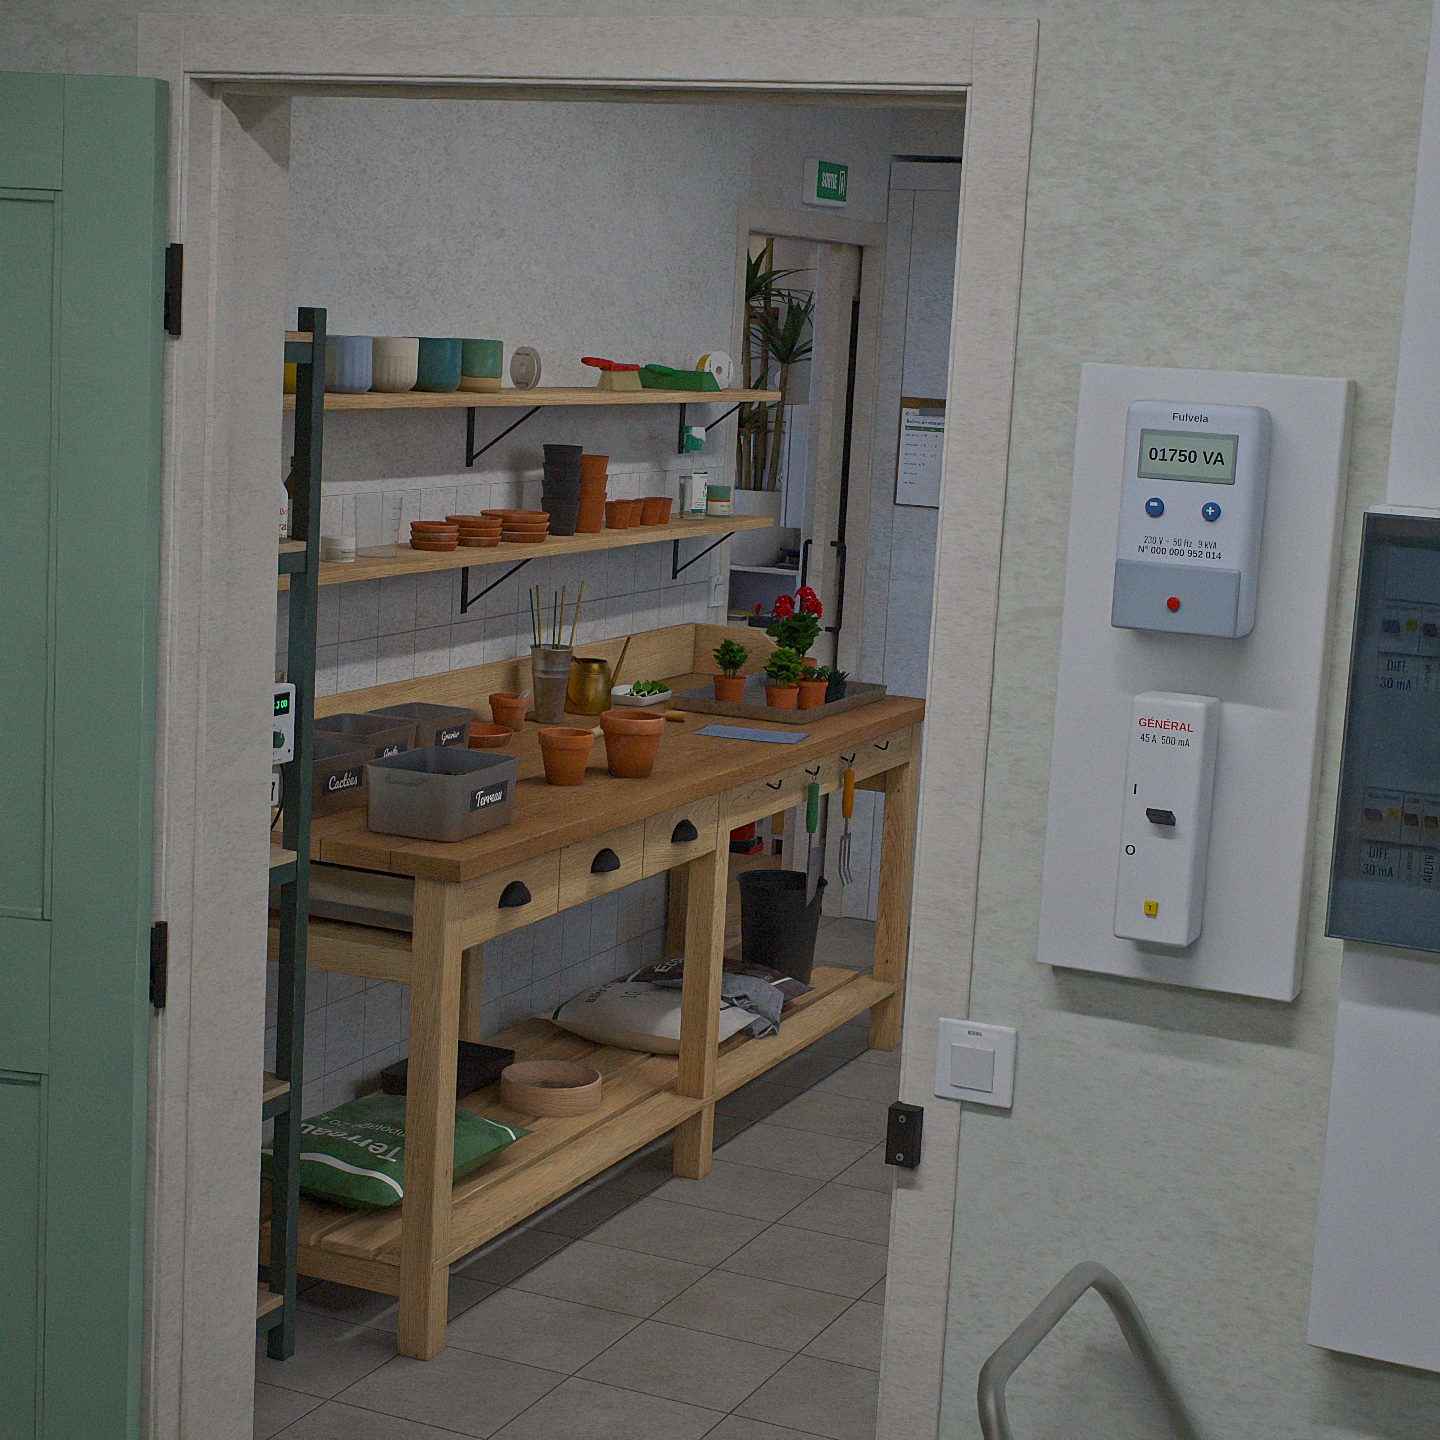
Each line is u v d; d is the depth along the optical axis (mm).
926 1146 2635
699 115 6481
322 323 4230
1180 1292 2549
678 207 6431
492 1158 5055
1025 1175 2602
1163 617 2361
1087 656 2465
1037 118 2469
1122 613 2376
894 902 6542
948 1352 2659
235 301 2979
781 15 2563
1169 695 2408
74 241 2840
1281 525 2375
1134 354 2458
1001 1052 2585
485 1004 5973
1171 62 2411
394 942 4517
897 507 7830
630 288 6240
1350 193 2359
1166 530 2356
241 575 3051
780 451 9345
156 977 2994
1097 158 2450
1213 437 2327
